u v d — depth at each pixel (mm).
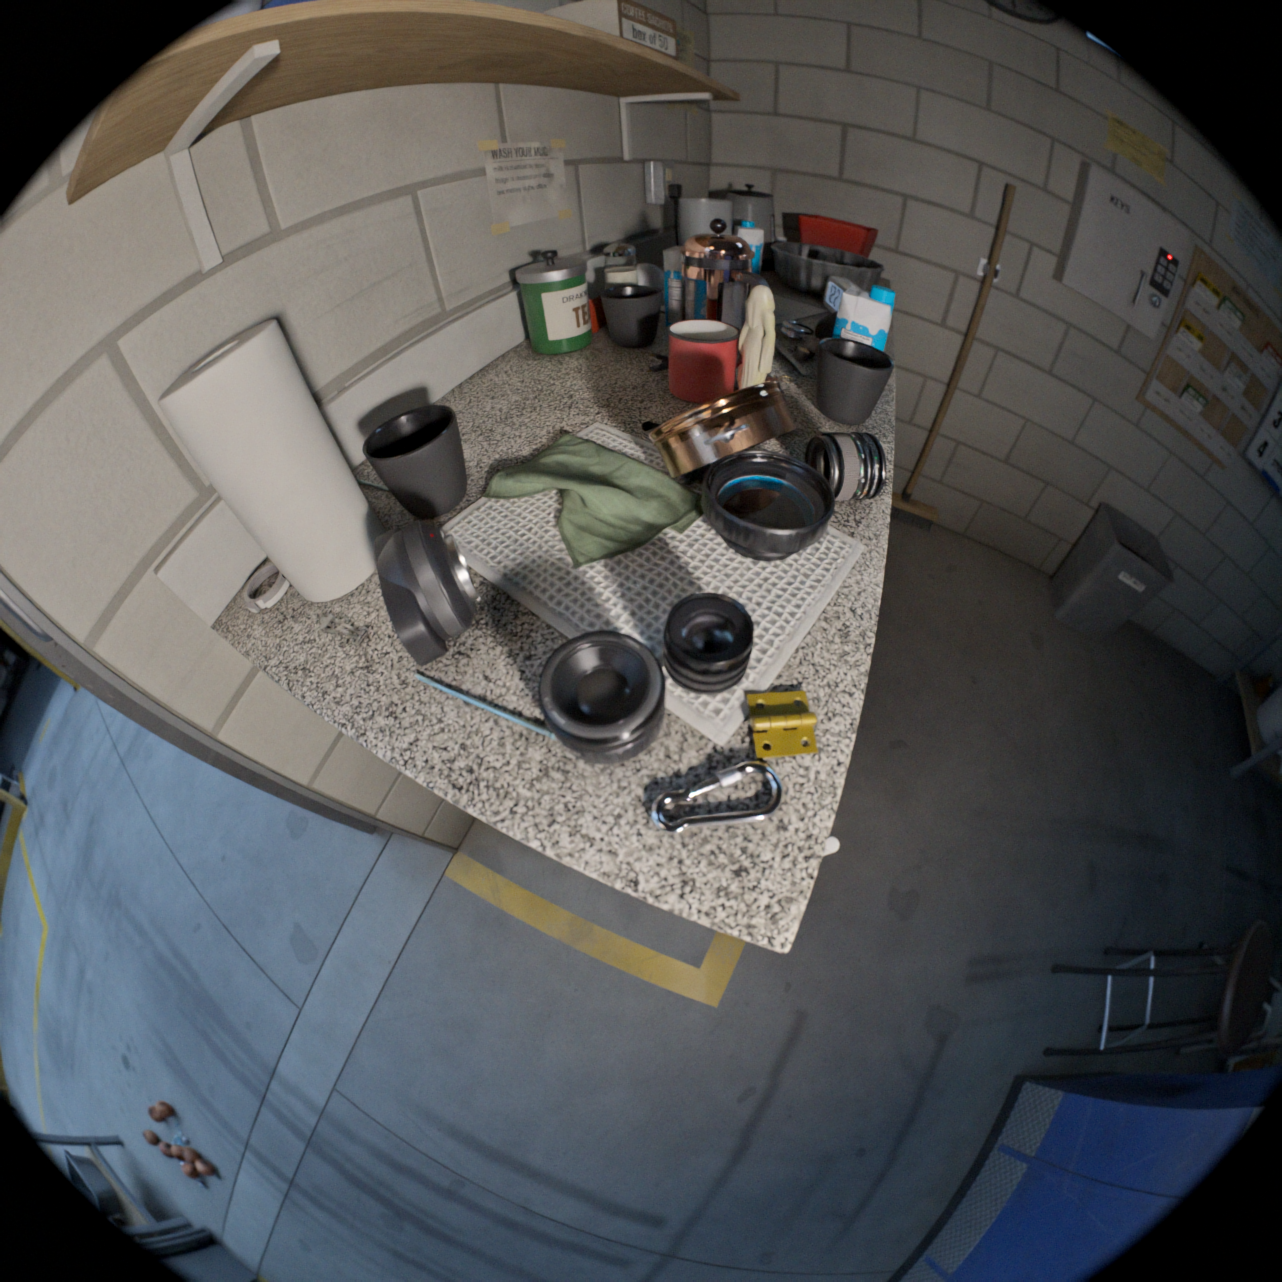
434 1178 580
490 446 458
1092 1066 528
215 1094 575
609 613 327
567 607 331
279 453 239
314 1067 723
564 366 561
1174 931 663
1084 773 1047
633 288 550
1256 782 796
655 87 380
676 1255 455
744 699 287
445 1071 770
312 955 905
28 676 1526
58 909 753
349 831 1101
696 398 475
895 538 1587
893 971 858
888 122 532
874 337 425
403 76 165
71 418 142
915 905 939
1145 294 443
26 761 1139
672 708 286
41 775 1110
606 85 358
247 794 1150
